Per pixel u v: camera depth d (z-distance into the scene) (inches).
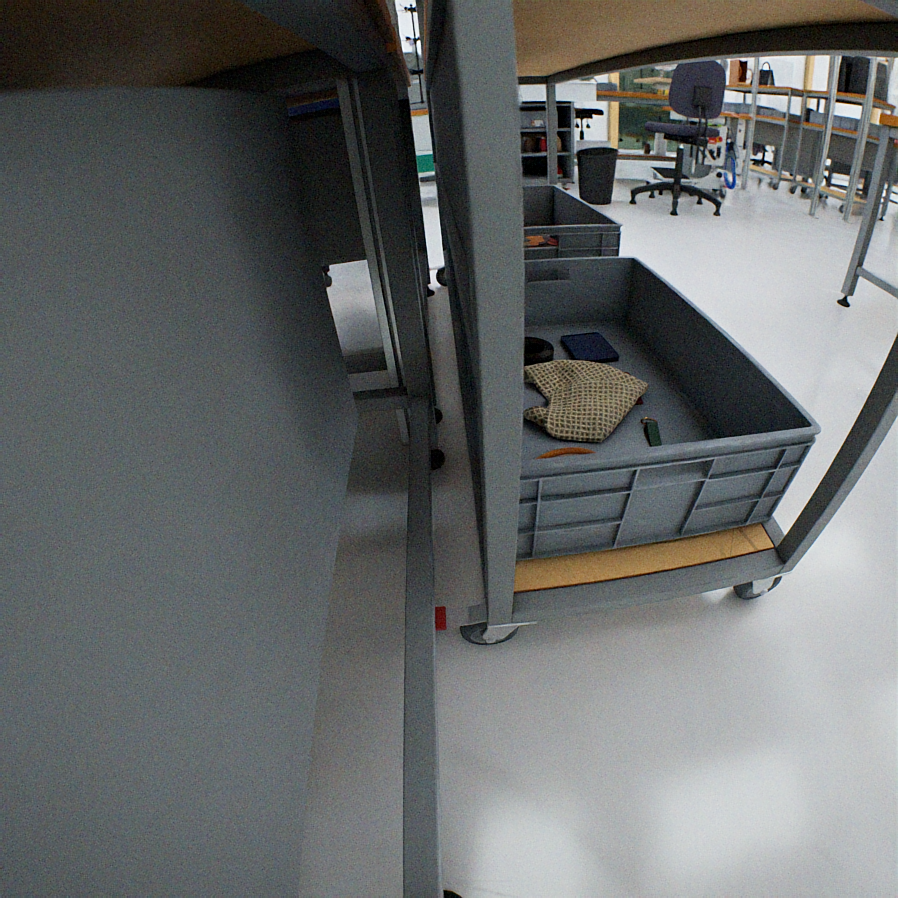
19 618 2.95
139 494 5.17
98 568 4.20
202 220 7.11
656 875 12.16
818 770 13.52
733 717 16.99
